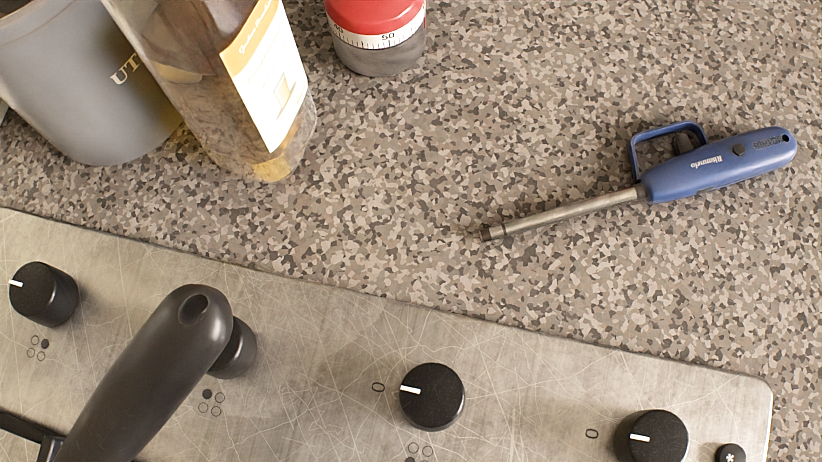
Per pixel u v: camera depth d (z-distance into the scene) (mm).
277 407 371
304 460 361
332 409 370
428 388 344
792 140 396
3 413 361
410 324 383
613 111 428
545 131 425
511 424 363
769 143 394
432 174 418
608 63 439
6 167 434
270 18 309
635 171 403
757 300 385
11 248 408
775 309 382
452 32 451
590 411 364
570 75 437
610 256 397
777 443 357
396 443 363
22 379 380
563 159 418
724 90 430
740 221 401
